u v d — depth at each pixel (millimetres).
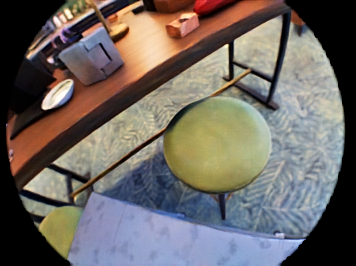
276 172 902
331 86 1085
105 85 306
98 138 1560
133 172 1209
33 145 274
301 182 821
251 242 181
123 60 333
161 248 208
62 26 1438
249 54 1610
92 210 274
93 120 292
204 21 348
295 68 1312
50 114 320
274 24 1845
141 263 202
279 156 948
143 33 418
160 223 229
